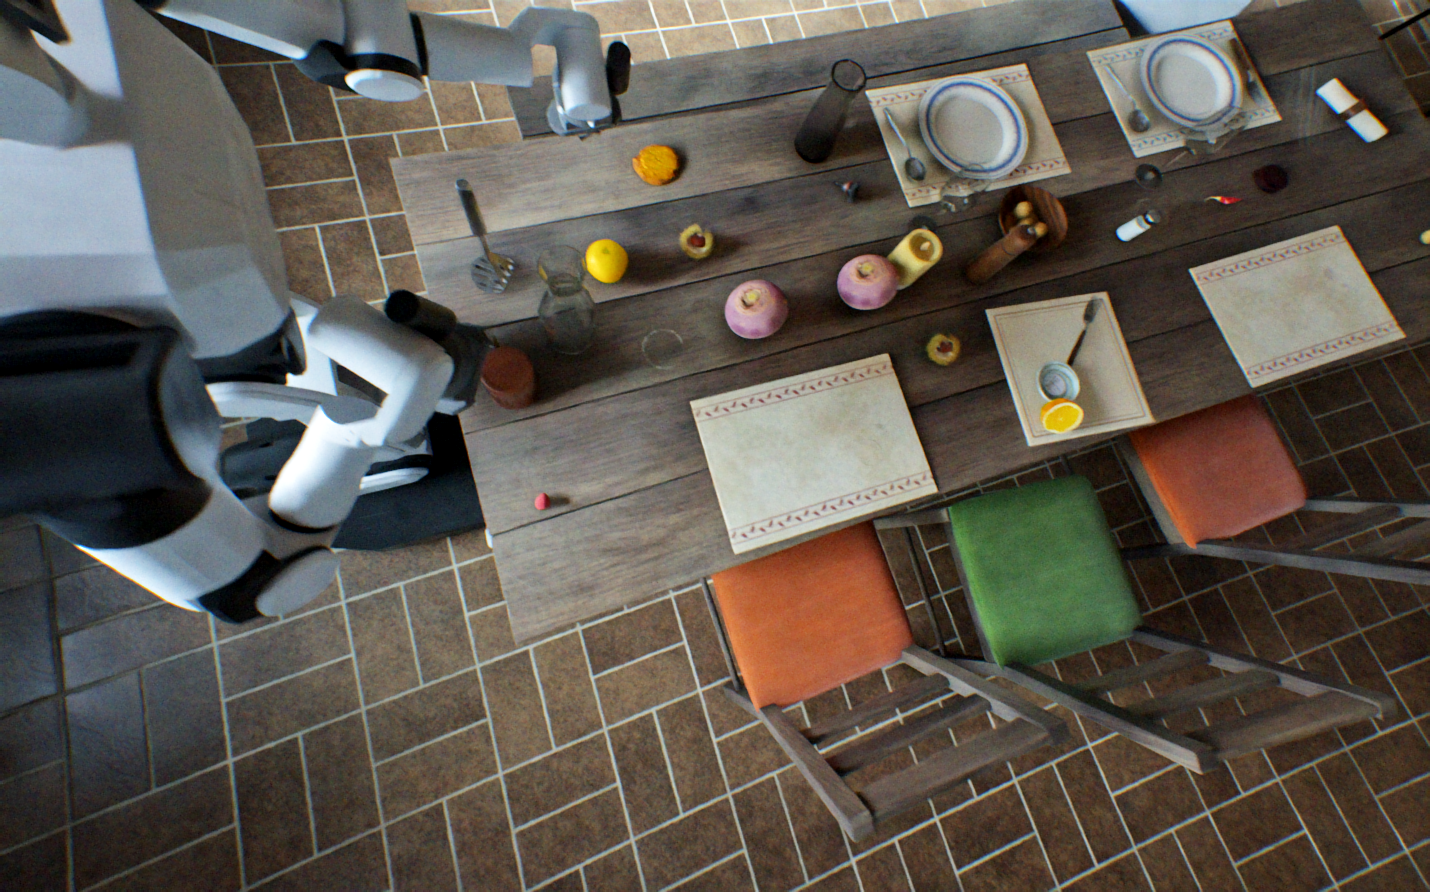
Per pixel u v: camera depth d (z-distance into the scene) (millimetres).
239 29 663
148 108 498
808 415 1205
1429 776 2133
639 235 1233
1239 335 1446
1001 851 1827
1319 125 1648
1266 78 1655
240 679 1583
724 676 1791
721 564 1112
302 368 862
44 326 460
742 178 1308
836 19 2433
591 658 1736
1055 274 1401
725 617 1383
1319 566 1408
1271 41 1688
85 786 1495
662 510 1115
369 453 680
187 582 577
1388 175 1646
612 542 1085
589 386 1142
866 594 1441
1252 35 1681
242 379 804
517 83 866
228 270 514
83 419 424
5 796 1473
